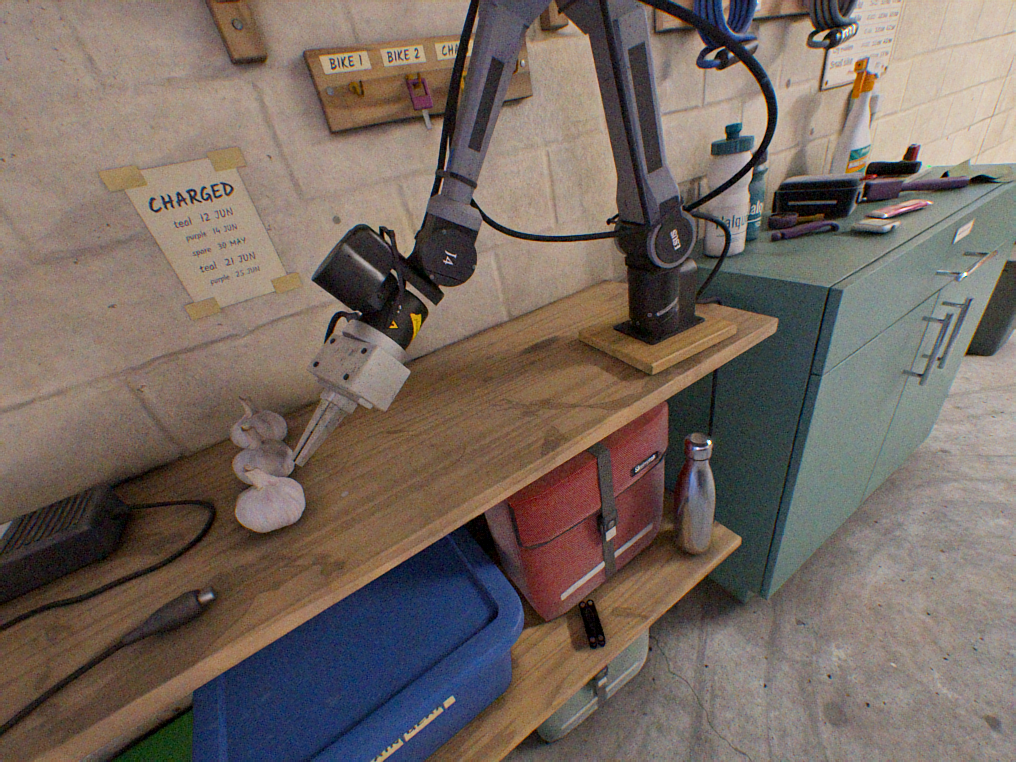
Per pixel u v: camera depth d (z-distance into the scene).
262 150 0.474
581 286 0.801
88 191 0.414
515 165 0.641
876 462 1.121
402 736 0.506
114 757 0.646
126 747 0.650
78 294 0.437
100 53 0.386
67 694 0.298
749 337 0.548
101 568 0.399
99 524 0.401
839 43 0.793
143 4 0.389
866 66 0.884
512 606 0.569
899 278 0.713
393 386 0.413
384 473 0.442
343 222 0.544
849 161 0.972
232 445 0.547
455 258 0.415
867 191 0.938
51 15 0.364
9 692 0.307
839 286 0.621
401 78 0.506
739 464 0.917
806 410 0.737
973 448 1.407
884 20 0.993
